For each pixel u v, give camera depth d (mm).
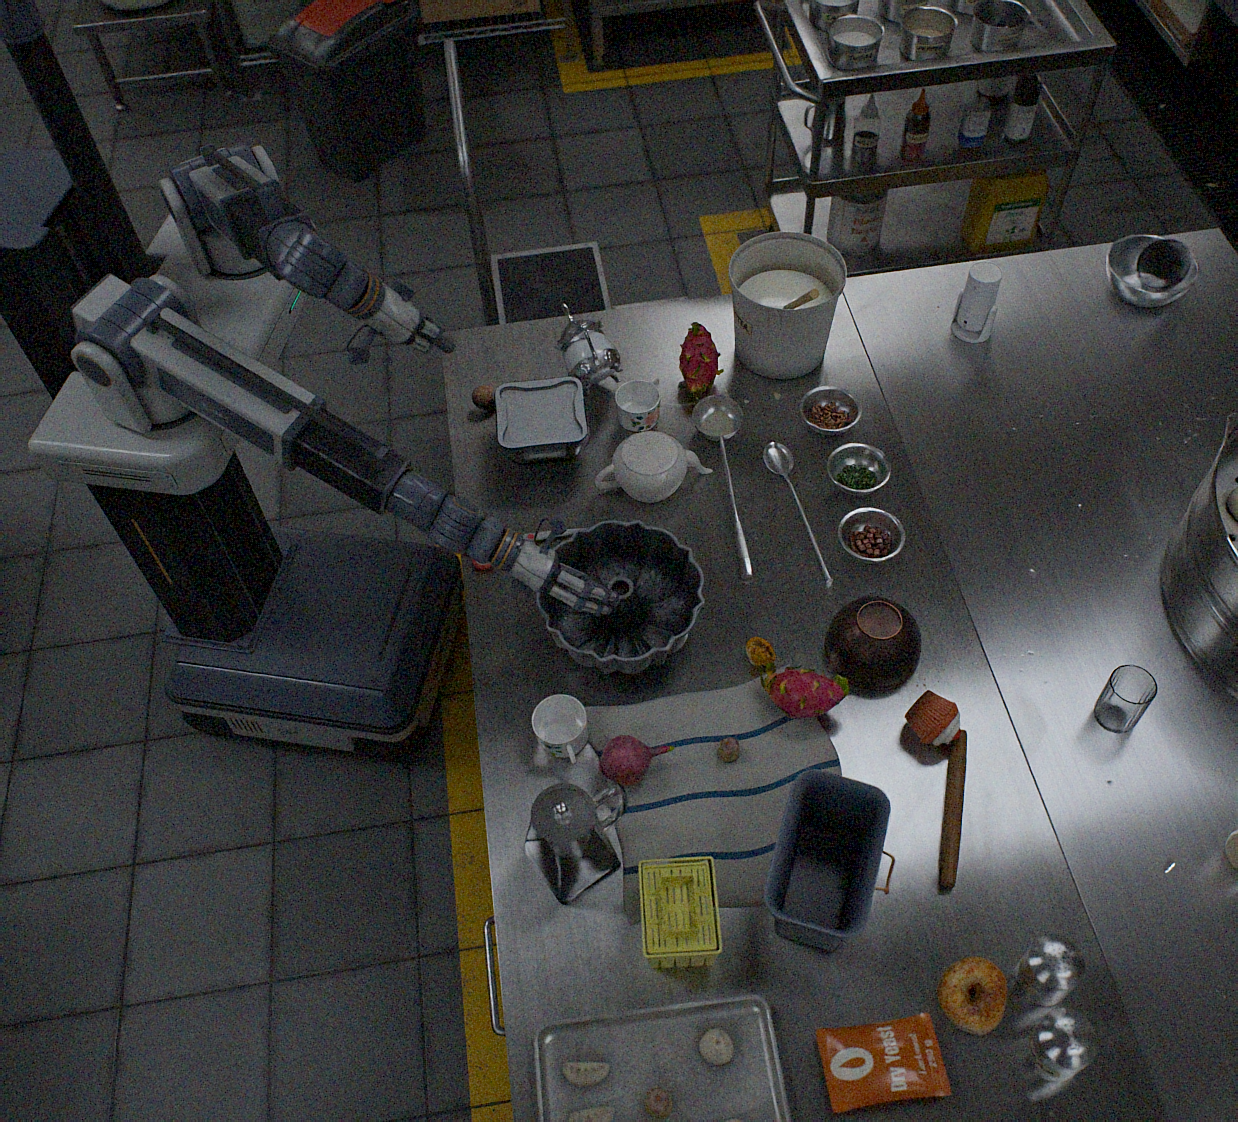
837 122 3104
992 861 1654
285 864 2529
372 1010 2345
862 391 2186
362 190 3880
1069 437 2103
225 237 1784
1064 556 1953
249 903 2482
